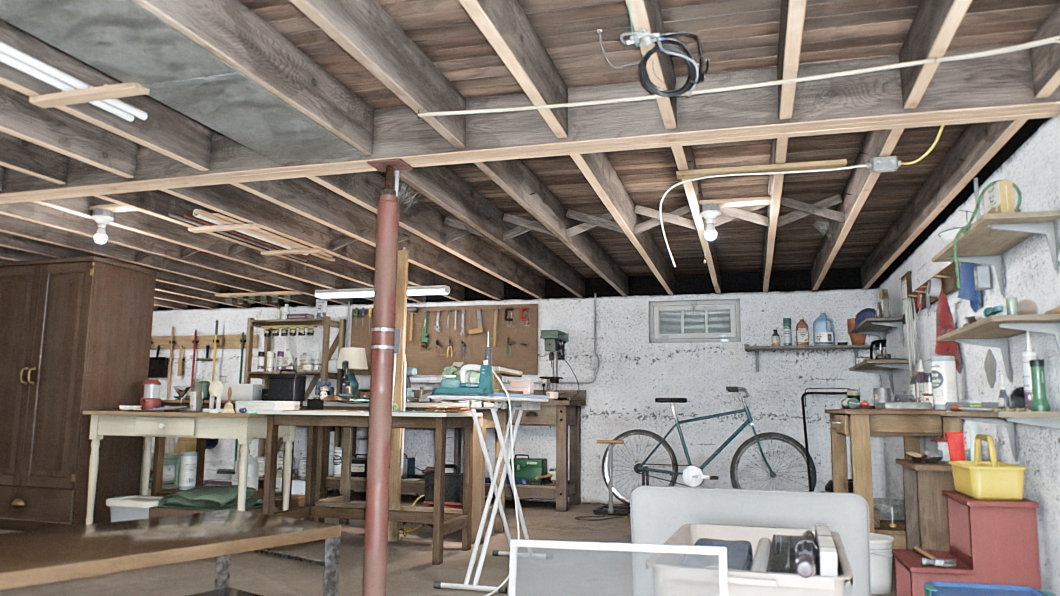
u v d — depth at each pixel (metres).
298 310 7.870
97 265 4.980
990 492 2.837
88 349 4.891
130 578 3.602
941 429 3.790
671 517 2.890
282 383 5.161
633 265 6.542
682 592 2.002
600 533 5.140
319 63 2.743
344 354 7.177
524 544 2.185
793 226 5.097
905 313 4.824
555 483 6.509
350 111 2.968
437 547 4.057
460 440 7.125
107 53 2.223
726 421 6.554
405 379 4.892
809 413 6.387
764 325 6.586
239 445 7.832
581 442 6.874
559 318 7.095
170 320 8.291
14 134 2.907
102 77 2.795
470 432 4.564
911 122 2.656
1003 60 2.525
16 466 4.896
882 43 2.540
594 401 6.895
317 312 7.537
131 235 4.999
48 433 4.862
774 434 6.059
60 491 4.770
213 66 2.310
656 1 2.247
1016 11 2.314
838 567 2.188
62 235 4.950
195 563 3.980
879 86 2.625
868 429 3.848
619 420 6.804
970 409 2.882
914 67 2.389
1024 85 2.496
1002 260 3.165
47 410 4.890
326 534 2.444
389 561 4.123
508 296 7.373
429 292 6.469
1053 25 2.301
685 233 5.335
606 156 3.716
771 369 6.517
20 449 4.906
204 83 2.433
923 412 3.763
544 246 5.759
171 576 3.665
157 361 8.200
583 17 2.402
